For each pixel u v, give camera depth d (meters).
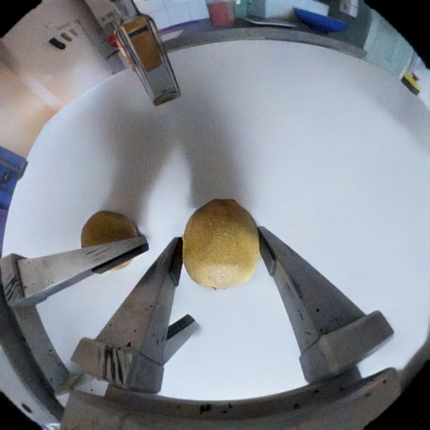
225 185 0.124
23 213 0.200
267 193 0.115
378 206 0.089
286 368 0.072
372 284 0.074
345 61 0.161
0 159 0.183
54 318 0.119
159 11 0.369
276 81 0.155
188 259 0.076
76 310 0.117
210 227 0.072
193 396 0.075
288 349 0.078
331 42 0.223
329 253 0.092
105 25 0.945
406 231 0.073
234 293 0.099
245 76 0.168
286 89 0.147
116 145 0.169
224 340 0.090
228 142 0.136
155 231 0.124
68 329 0.112
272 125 0.133
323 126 0.122
